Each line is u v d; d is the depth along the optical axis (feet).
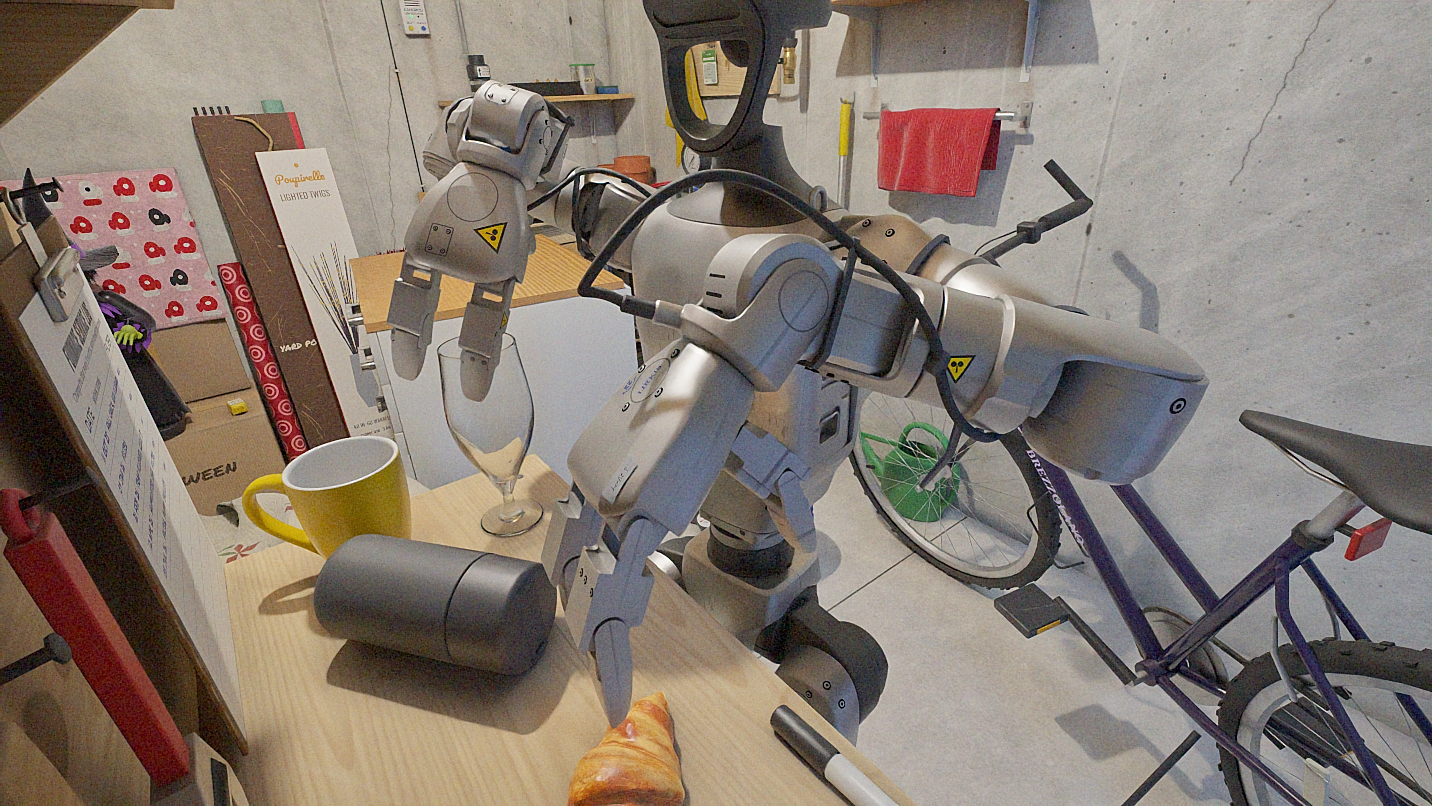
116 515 1.058
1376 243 3.689
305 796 1.281
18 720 0.740
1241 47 3.897
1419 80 3.388
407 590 1.472
